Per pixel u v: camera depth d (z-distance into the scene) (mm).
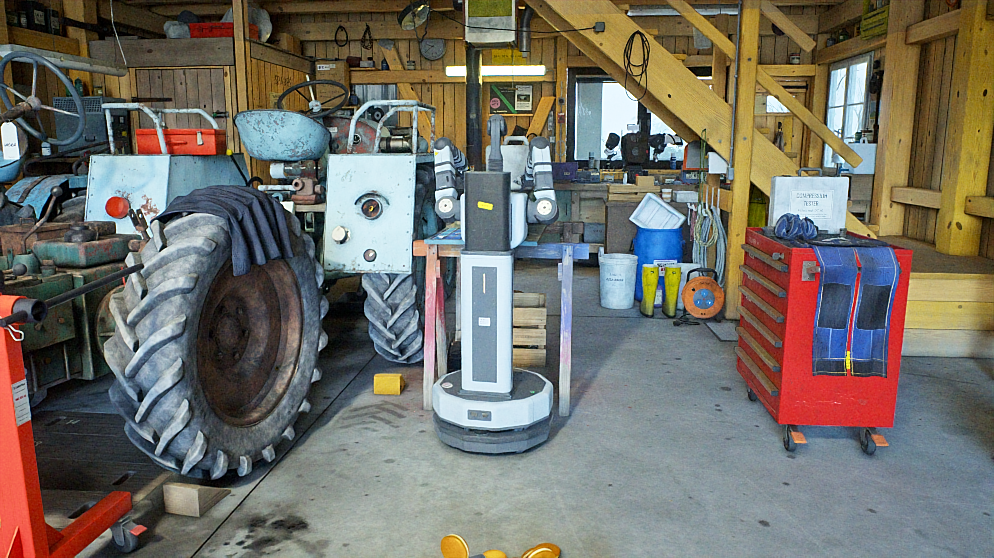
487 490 2638
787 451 2969
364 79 8326
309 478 2730
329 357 4301
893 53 5792
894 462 2858
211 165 4133
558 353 4388
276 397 2876
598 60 5899
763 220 5865
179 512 2452
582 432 3175
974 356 4279
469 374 2934
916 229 5773
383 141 4004
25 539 1809
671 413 3400
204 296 2379
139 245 2901
